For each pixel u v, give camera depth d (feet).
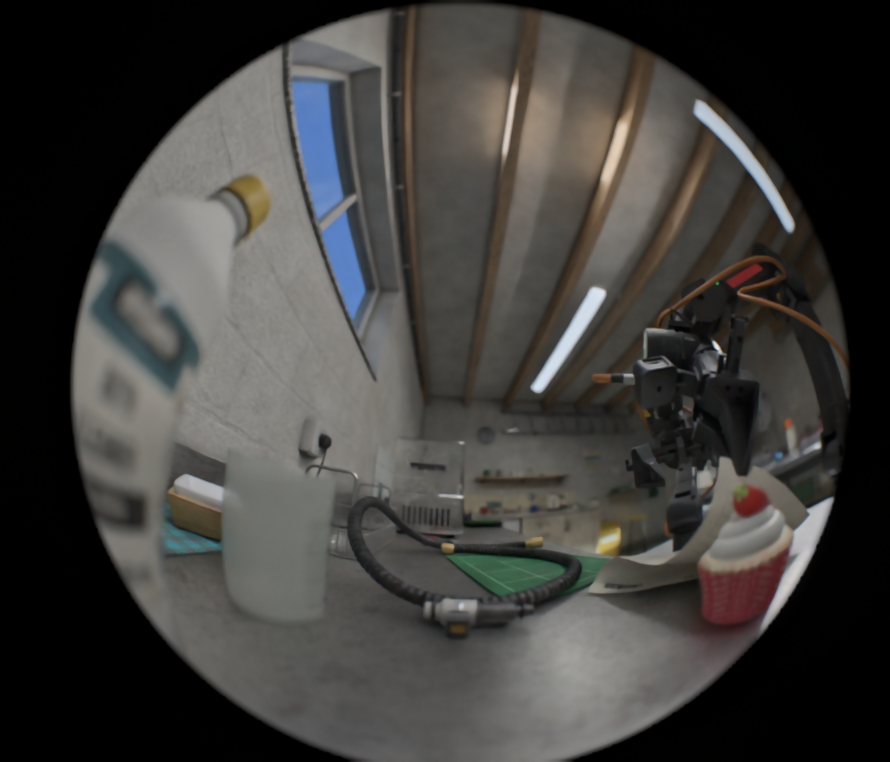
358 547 0.569
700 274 3.720
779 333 2.760
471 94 1.746
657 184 2.484
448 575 0.765
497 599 0.429
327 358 2.161
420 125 2.327
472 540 1.772
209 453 0.736
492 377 9.994
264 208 0.212
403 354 5.945
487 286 5.334
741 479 0.242
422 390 10.183
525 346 8.062
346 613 0.330
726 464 0.296
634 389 0.699
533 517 7.537
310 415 1.886
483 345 8.138
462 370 9.601
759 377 4.283
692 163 1.523
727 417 0.337
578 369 8.246
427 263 5.298
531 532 7.272
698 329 0.642
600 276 5.136
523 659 0.206
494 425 11.207
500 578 0.696
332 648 0.185
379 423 4.164
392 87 1.293
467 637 0.293
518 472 9.802
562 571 0.695
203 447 0.697
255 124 0.342
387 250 3.963
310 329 1.783
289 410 1.559
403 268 4.679
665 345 0.675
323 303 1.934
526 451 10.683
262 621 0.169
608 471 10.277
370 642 0.238
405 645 0.251
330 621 0.274
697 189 1.842
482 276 5.616
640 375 0.632
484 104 1.928
